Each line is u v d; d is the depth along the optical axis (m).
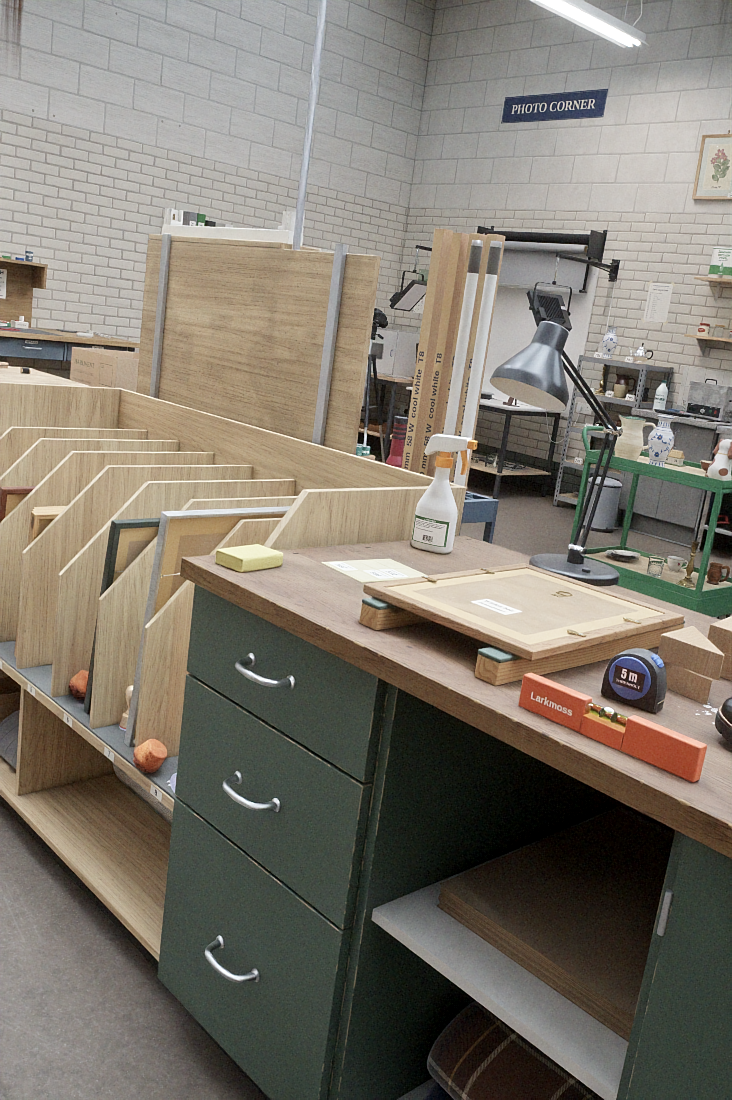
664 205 7.777
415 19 9.281
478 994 1.278
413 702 1.364
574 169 8.366
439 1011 1.607
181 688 1.956
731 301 7.420
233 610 1.571
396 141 9.496
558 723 1.135
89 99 7.444
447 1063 1.465
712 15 7.401
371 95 9.165
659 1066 1.045
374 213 9.539
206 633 1.632
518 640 1.249
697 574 5.136
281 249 2.569
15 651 2.381
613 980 1.273
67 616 2.160
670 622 1.452
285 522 1.788
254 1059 1.600
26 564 2.262
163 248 2.957
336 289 2.401
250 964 1.593
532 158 8.678
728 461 4.651
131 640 2.068
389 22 9.094
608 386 8.243
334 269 2.403
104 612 2.007
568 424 8.071
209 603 1.620
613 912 1.426
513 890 1.447
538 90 8.590
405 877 1.453
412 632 1.396
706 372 7.590
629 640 1.419
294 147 8.750
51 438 2.625
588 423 8.407
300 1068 1.510
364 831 1.395
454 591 1.446
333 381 2.448
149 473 2.418
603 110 8.124
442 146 9.436
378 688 1.338
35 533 2.278
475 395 2.197
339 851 1.412
